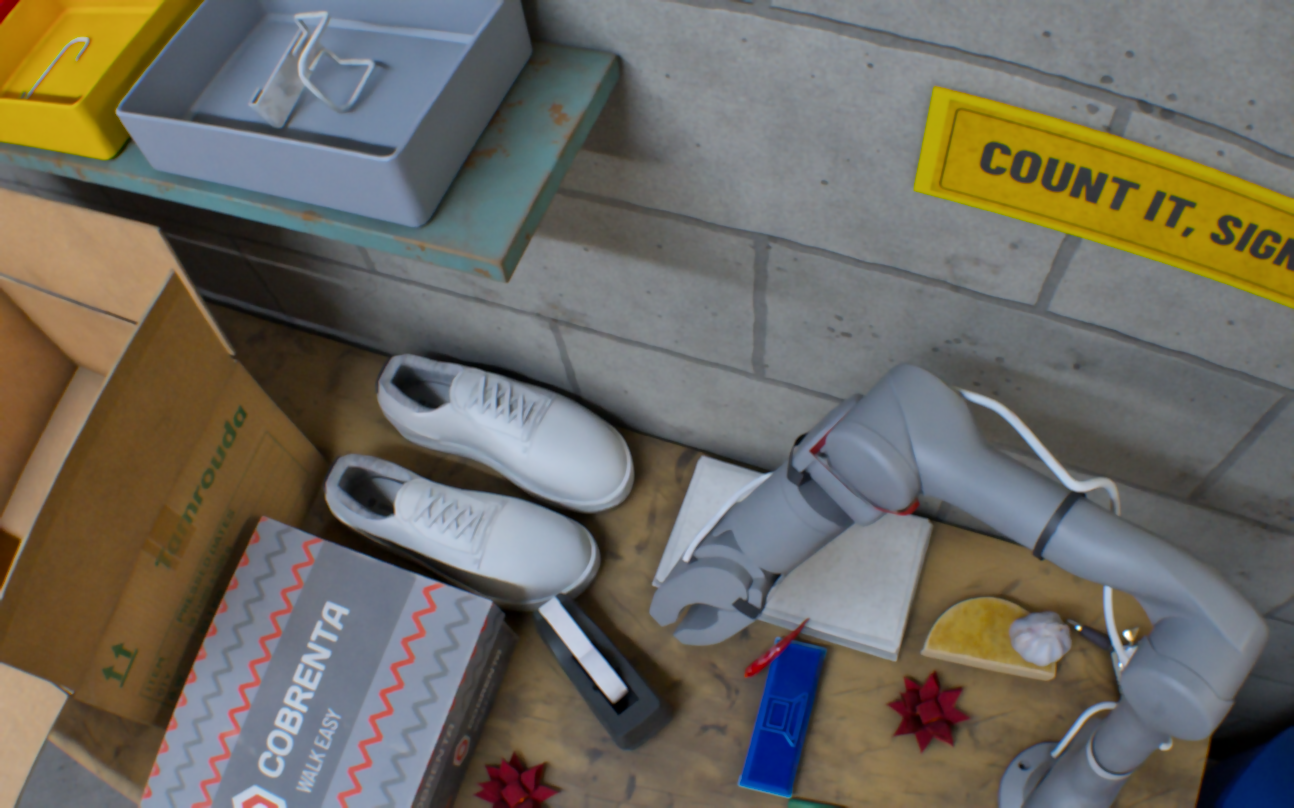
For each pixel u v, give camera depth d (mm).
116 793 1724
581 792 897
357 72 573
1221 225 496
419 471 1069
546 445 980
